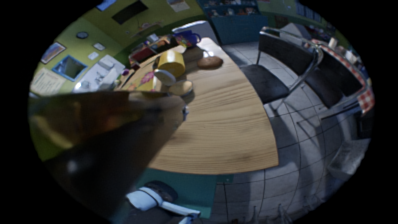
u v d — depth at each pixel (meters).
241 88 0.198
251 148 0.143
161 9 0.497
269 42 0.272
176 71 0.263
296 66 0.237
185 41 0.312
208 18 0.860
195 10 0.666
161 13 0.625
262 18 0.570
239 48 1.351
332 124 0.397
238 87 0.202
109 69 1.102
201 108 0.211
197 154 0.170
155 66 0.398
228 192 0.551
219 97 0.207
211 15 0.799
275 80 0.456
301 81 0.271
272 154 0.123
